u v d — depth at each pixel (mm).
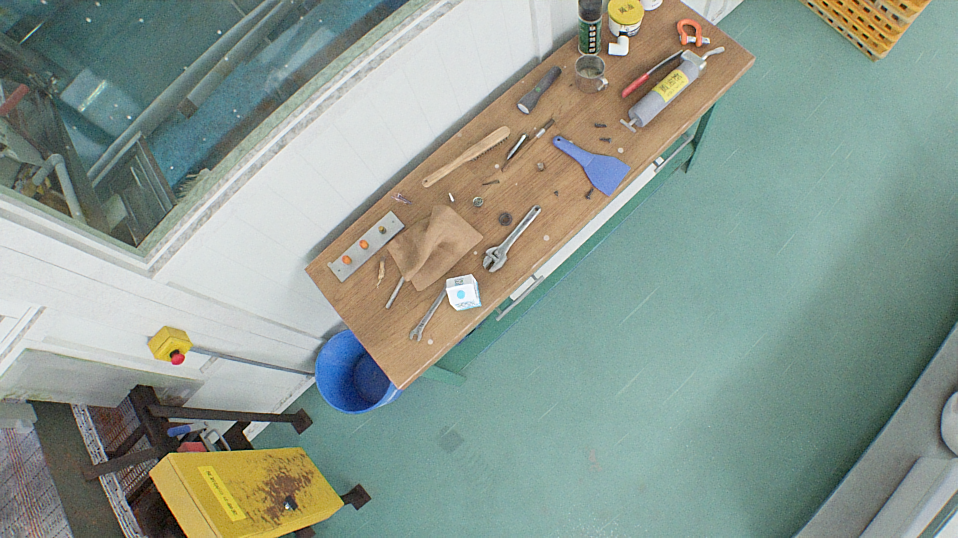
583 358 2063
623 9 1434
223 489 1118
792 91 2224
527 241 1383
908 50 2188
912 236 1955
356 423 2122
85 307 961
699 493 1853
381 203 1472
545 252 1368
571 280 2151
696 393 1959
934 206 1968
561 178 1415
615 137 1424
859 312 1922
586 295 2126
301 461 1591
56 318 912
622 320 2079
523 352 2104
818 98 2195
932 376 1617
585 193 1394
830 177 2091
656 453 1923
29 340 886
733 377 1951
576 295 2132
